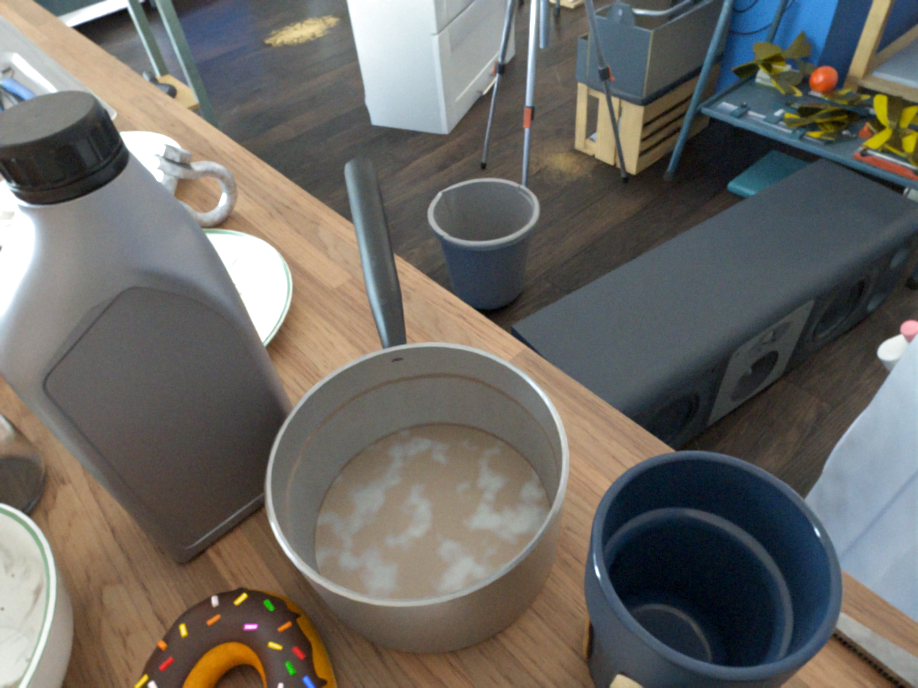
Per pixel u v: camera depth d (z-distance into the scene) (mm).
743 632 262
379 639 296
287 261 525
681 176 2138
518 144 2370
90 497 385
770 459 1384
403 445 385
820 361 1554
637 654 198
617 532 252
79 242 226
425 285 489
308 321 474
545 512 346
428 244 2008
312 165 2401
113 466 279
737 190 2023
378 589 325
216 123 2353
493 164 2291
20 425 430
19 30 1005
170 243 249
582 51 2040
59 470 401
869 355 1553
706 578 278
